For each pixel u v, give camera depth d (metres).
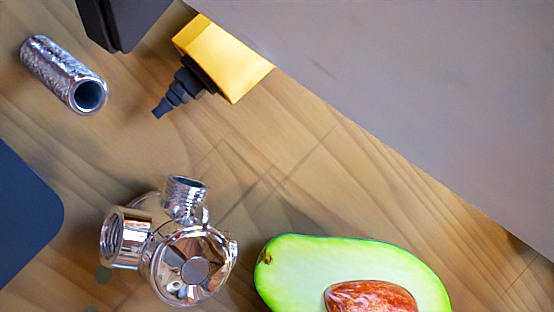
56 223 0.480
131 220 0.471
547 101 0.071
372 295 0.528
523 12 0.063
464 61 0.074
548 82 0.069
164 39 0.489
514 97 0.074
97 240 0.504
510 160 0.087
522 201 0.096
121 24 0.170
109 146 0.492
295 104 0.529
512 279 0.630
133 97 0.491
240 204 0.532
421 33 0.075
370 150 0.557
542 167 0.083
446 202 0.590
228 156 0.521
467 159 0.095
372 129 0.111
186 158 0.512
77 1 0.166
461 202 0.594
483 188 0.101
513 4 0.062
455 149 0.094
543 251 0.110
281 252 0.528
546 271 0.641
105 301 0.515
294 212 0.548
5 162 0.461
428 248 0.594
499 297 0.630
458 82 0.078
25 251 0.477
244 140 0.523
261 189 0.535
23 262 0.478
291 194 0.544
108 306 0.517
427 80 0.082
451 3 0.068
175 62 0.495
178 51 0.494
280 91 0.523
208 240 0.466
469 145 0.090
